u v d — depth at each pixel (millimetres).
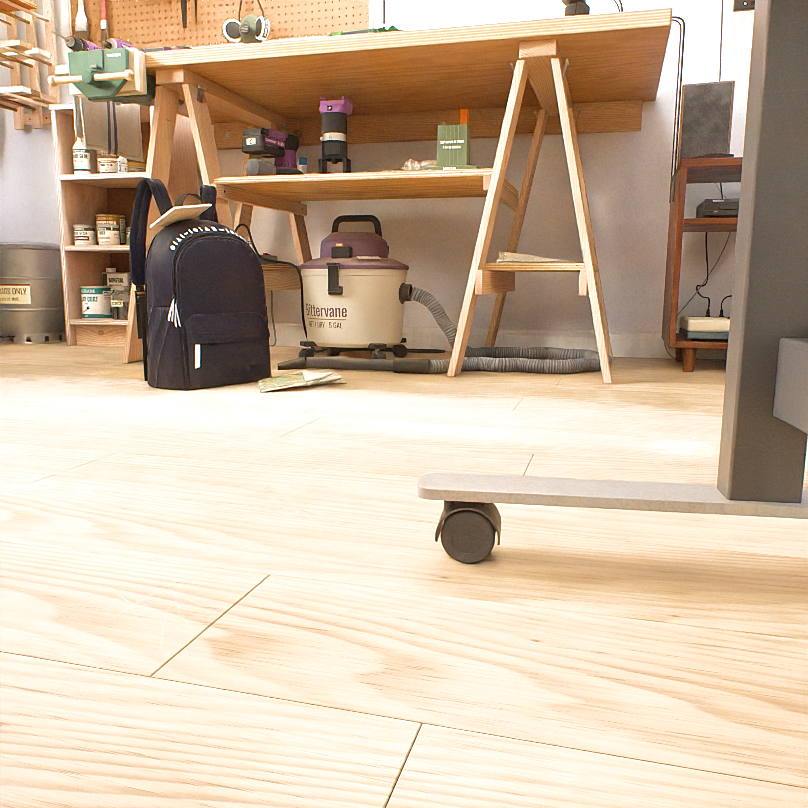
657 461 1086
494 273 2112
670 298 2144
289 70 2075
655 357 2523
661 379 1982
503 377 2003
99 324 2775
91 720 444
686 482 974
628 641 545
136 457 1091
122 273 2925
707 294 2459
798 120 589
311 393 1705
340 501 882
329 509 852
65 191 2751
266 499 888
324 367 2130
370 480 975
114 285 2941
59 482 956
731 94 2119
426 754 414
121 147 2393
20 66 3019
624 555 715
